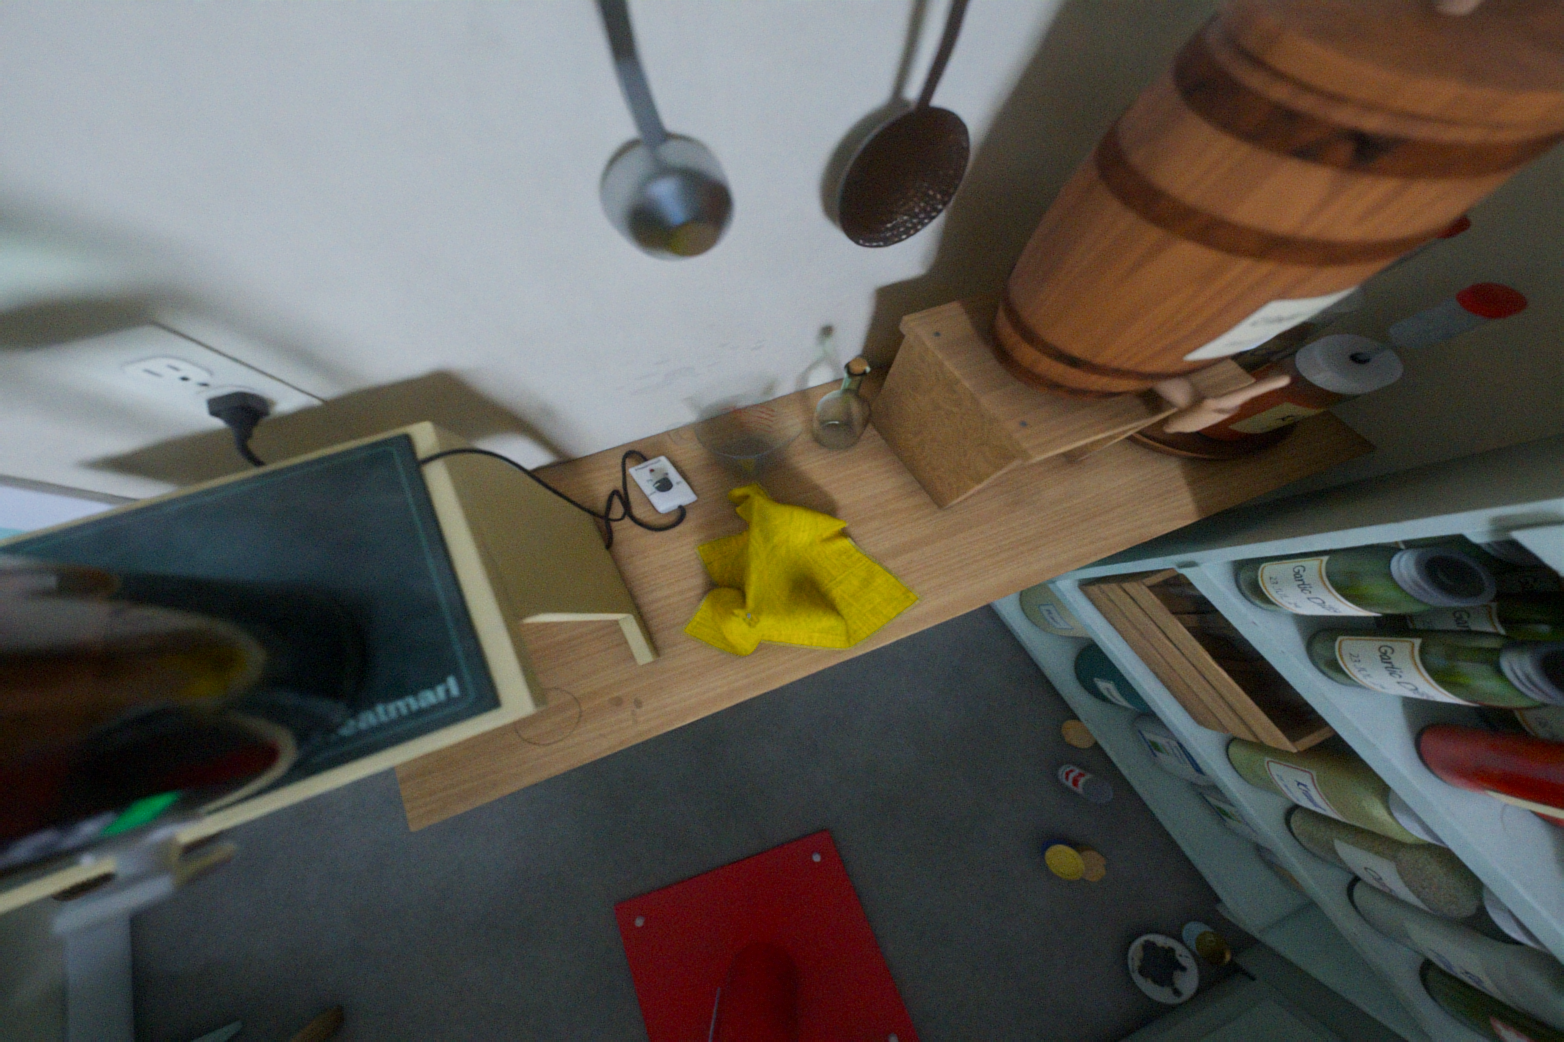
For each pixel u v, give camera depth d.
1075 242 0.280
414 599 0.274
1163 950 1.012
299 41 0.196
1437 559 0.447
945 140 0.317
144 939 1.023
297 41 0.196
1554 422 0.509
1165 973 0.997
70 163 0.206
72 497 0.373
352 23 0.197
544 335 0.402
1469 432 0.567
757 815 1.120
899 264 0.483
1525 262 0.473
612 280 0.372
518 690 0.258
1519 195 0.457
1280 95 0.189
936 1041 0.964
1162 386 0.362
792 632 0.528
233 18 0.184
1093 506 0.608
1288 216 0.213
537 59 0.229
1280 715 0.747
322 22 0.193
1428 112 0.172
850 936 1.022
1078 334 0.318
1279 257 0.227
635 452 0.627
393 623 0.268
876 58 0.284
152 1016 0.973
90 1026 0.922
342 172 0.244
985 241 0.498
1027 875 1.076
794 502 0.608
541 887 1.063
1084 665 1.130
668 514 0.601
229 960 1.010
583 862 1.082
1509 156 0.185
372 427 0.435
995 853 1.093
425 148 0.247
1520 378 0.514
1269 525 0.599
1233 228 0.223
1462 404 0.560
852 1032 0.960
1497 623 0.484
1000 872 1.078
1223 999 0.934
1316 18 0.182
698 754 1.172
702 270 0.396
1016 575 0.571
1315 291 0.248
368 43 0.204
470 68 0.223
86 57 0.181
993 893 1.063
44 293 0.248
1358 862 0.669
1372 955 0.696
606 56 0.237
